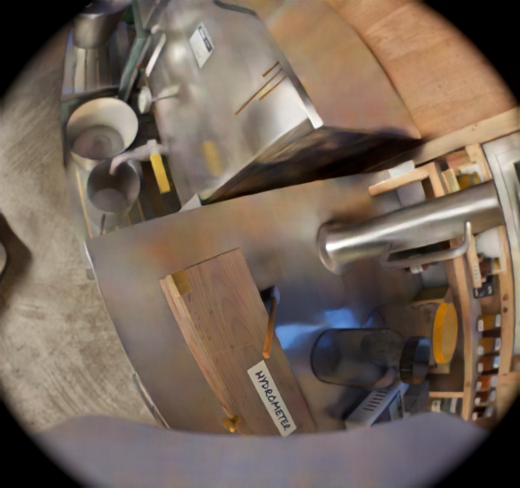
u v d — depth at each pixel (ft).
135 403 3.059
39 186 2.827
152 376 0.763
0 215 2.388
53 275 2.819
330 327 1.228
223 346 0.754
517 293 1.373
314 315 1.185
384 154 2.166
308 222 1.271
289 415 0.821
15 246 2.513
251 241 1.076
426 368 0.802
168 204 3.969
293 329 1.107
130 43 3.914
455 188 1.255
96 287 3.156
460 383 1.433
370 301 1.440
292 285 1.147
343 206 1.453
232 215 1.051
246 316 0.815
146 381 0.748
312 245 1.257
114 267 0.773
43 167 2.879
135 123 2.472
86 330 2.948
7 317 2.257
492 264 1.250
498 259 1.152
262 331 0.835
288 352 1.071
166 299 0.850
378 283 1.516
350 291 1.352
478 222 0.697
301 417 0.848
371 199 1.647
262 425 0.759
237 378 0.754
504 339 1.346
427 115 1.700
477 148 1.272
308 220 1.274
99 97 2.394
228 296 0.796
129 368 3.160
